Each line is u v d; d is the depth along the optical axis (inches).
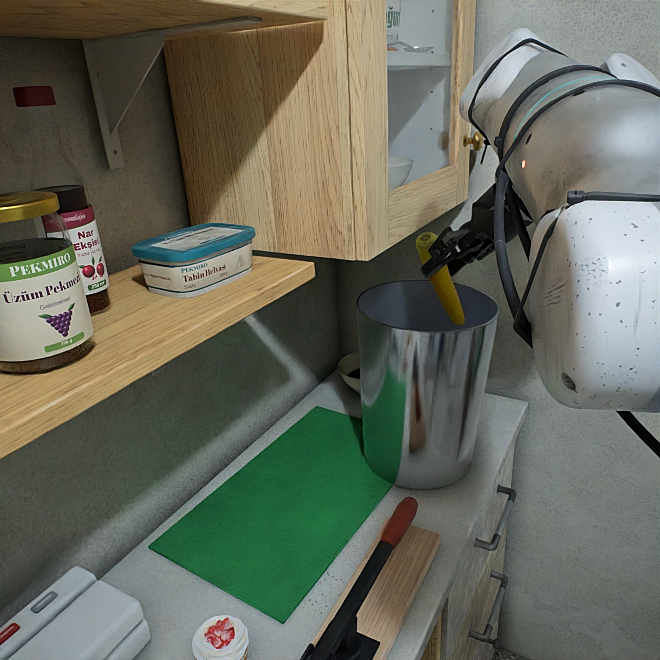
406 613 27.92
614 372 8.79
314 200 28.44
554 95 15.06
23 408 16.49
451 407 33.71
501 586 45.76
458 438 35.21
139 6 17.40
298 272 27.62
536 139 14.19
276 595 29.43
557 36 36.01
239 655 25.11
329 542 32.66
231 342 39.37
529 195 13.99
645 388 8.94
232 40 27.34
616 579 48.90
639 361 8.62
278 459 40.31
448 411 33.79
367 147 26.33
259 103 27.91
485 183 41.75
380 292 38.71
